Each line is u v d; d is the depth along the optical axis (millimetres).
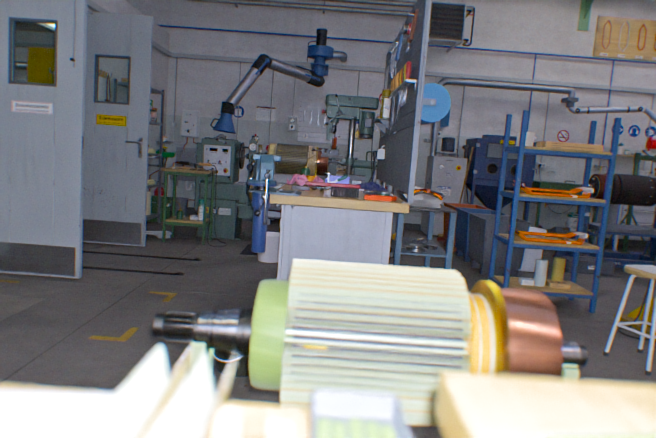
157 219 7062
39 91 3768
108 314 3221
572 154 3939
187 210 8256
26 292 3538
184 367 505
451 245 3256
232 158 6105
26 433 463
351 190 2778
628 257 6534
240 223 6542
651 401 507
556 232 7734
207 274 4417
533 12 7862
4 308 3183
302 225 2967
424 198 3371
